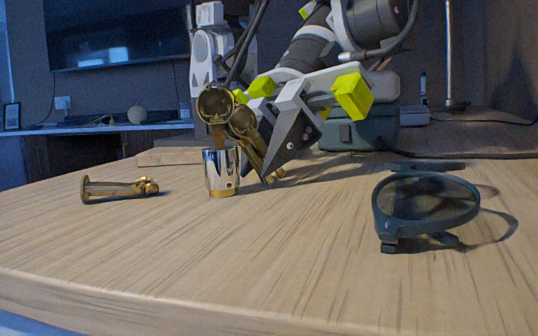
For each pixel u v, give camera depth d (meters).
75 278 0.179
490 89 1.168
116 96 2.474
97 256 0.205
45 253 0.212
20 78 2.752
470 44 1.533
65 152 2.258
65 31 2.377
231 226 0.236
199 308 0.150
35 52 2.654
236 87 0.585
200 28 0.507
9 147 1.675
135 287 0.167
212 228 0.235
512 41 0.875
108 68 2.456
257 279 0.166
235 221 0.245
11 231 0.254
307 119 0.321
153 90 2.369
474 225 0.210
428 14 1.773
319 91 0.336
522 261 0.162
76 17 2.327
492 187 0.281
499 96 1.046
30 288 0.185
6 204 0.332
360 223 0.226
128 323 0.165
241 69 0.527
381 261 0.175
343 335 0.130
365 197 0.279
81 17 2.314
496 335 0.115
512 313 0.125
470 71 1.559
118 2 2.203
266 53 2.076
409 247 0.188
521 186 0.276
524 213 0.220
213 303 0.150
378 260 0.177
